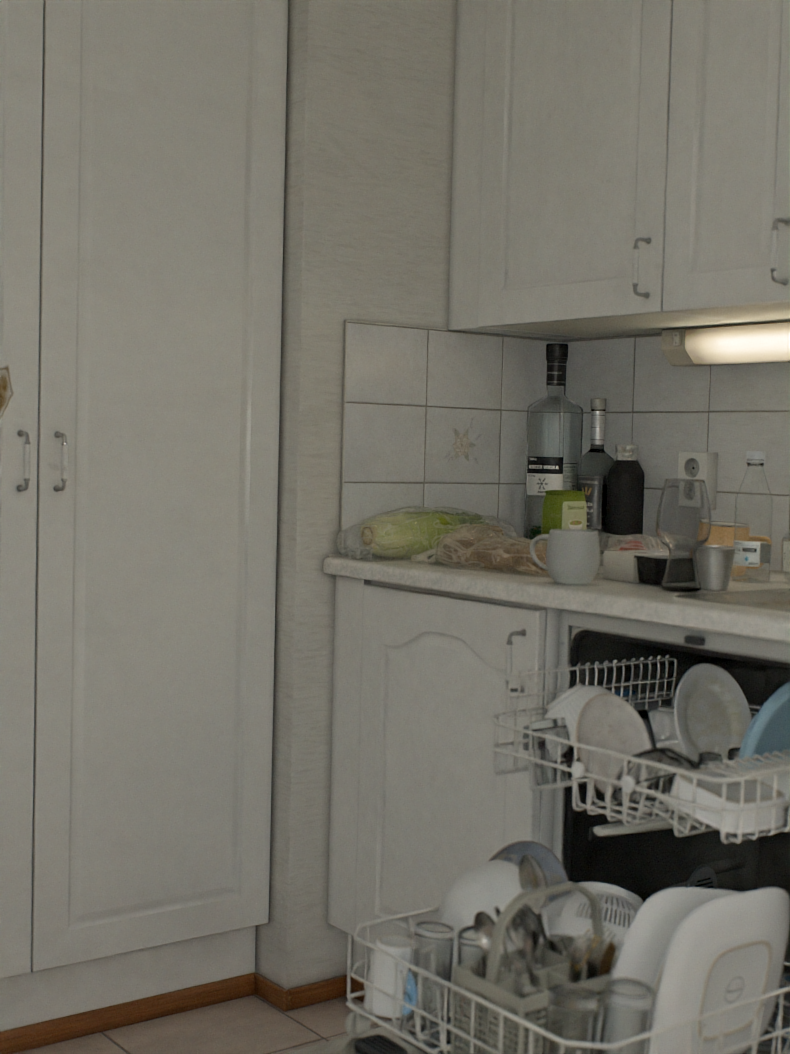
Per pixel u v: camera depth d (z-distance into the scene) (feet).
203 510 8.907
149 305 8.607
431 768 8.482
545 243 8.934
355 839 9.140
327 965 9.433
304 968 9.323
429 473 9.691
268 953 9.419
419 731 8.572
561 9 8.800
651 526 9.691
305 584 9.162
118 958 8.905
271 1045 8.690
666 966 5.951
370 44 9.237
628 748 7.123
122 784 8.673
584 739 6.940
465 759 8.227
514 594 7.727
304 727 9.219
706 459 9.157
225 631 9.051
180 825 8.932
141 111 8.505
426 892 8.531
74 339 8.328
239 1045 8.677
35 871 8.364
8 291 8.073
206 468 8.904
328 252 9.129
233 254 8.936
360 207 9.260
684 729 7.323
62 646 8.388
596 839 7.962
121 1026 8.903
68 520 8.368
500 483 10.091
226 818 9.131
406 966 6.734
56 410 8.285
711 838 8.558
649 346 9.690
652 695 8.025
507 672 7.752
